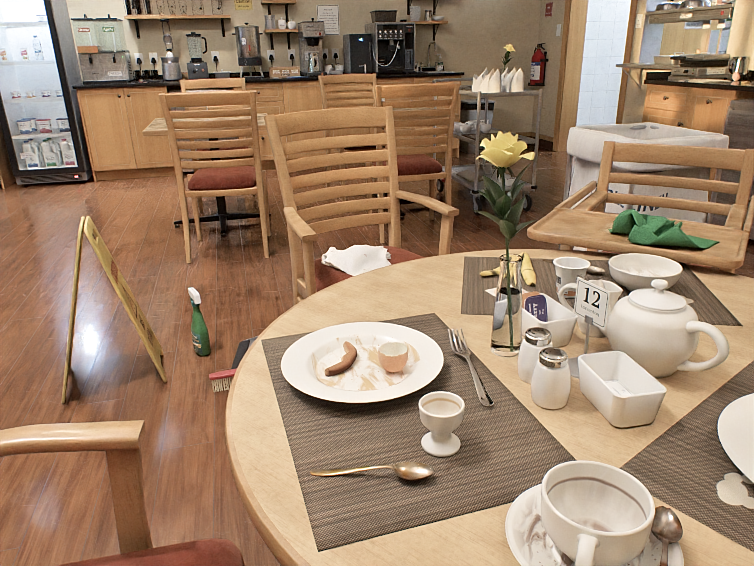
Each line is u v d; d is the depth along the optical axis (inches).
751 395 28.40
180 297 117.73
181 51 240.68
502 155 31.68
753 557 20.79
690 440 26.85
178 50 240.29
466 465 25.66
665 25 218.09
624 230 51.10
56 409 81.32
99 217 177.36
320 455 26.55
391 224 86.38
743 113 137.00
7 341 101.16
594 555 18.88
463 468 25.48
